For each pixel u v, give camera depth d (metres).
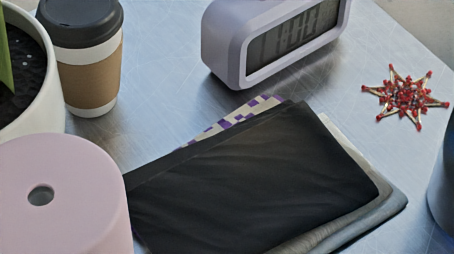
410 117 0.757
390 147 0.739
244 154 0.709
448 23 2.084
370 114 0.761
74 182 0.474
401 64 0.799
